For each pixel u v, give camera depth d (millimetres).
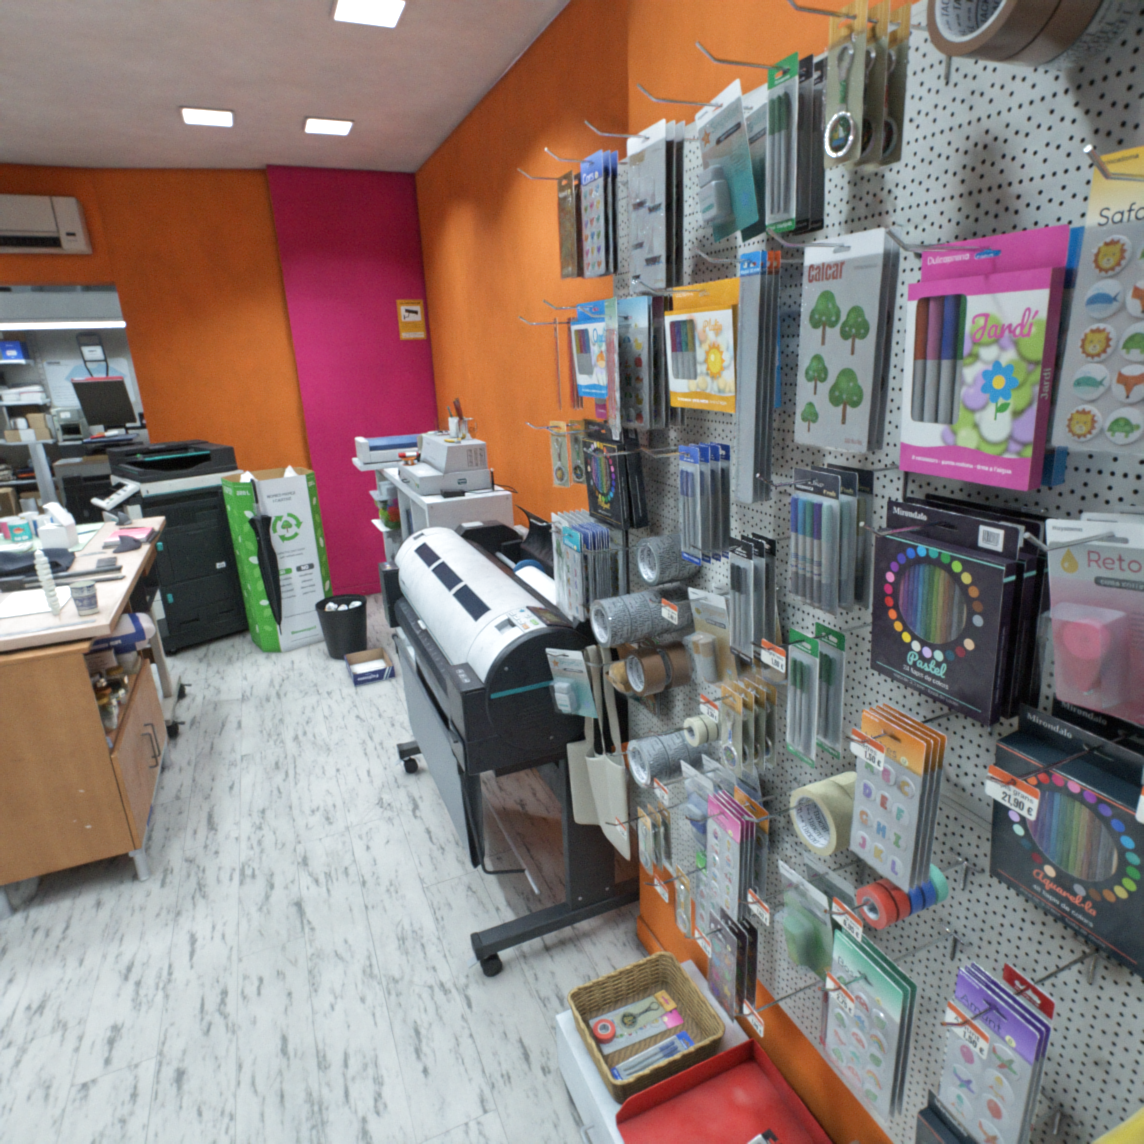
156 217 4585
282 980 2118
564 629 1851
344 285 4875
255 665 4304
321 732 3508
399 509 3823
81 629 2287
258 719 3658
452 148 4023
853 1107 1375
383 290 4982
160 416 4924
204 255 4696
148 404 4888
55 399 6863
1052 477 724
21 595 2612
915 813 839
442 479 3281
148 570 3493
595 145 2525
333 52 2893
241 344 4889
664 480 1597
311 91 3308
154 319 4748
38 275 4482
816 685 989
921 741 813
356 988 2082
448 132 4003
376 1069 1844
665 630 1553
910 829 850
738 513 1362
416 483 3313
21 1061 1903
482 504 3229
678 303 1195
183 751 3384
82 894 2494
